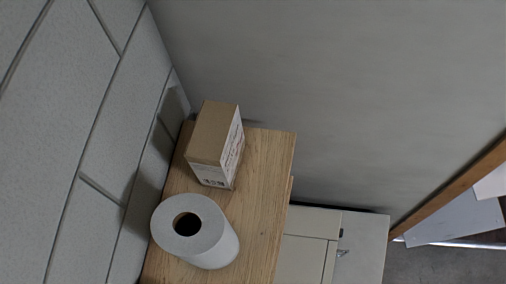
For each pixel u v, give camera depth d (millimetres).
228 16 673
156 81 777
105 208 643
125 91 654
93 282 622
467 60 665
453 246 2362
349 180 1361
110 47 576
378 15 608
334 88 838
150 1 659
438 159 1086
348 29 655
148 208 838
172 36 750
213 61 813
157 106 805
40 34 411
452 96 783
